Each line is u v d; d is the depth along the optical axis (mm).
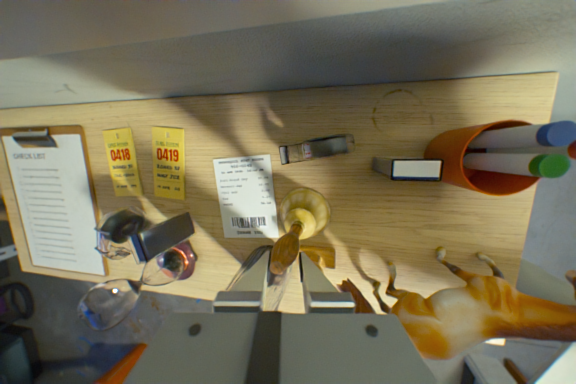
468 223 280
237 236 353
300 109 299
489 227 275
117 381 1517
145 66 220
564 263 1069
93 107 371
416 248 299
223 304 122
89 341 1963
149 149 362
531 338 163
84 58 200
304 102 296
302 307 354
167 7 104
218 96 320
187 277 375
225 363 90
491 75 250
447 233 287
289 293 355
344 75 248
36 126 406
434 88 261
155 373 85
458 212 280
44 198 429
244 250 358
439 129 268
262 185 328
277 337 98
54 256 454
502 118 252
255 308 123
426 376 88
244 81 267
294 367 89
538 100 242
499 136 175
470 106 257
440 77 256
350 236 316
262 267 169
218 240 366
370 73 242
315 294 132
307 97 294
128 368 1610
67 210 422
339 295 132
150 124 353
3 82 267
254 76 250
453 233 286
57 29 122
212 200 354
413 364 93
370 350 98
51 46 142
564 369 464
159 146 353
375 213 302
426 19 143
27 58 200
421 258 300
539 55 198
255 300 125
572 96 349
